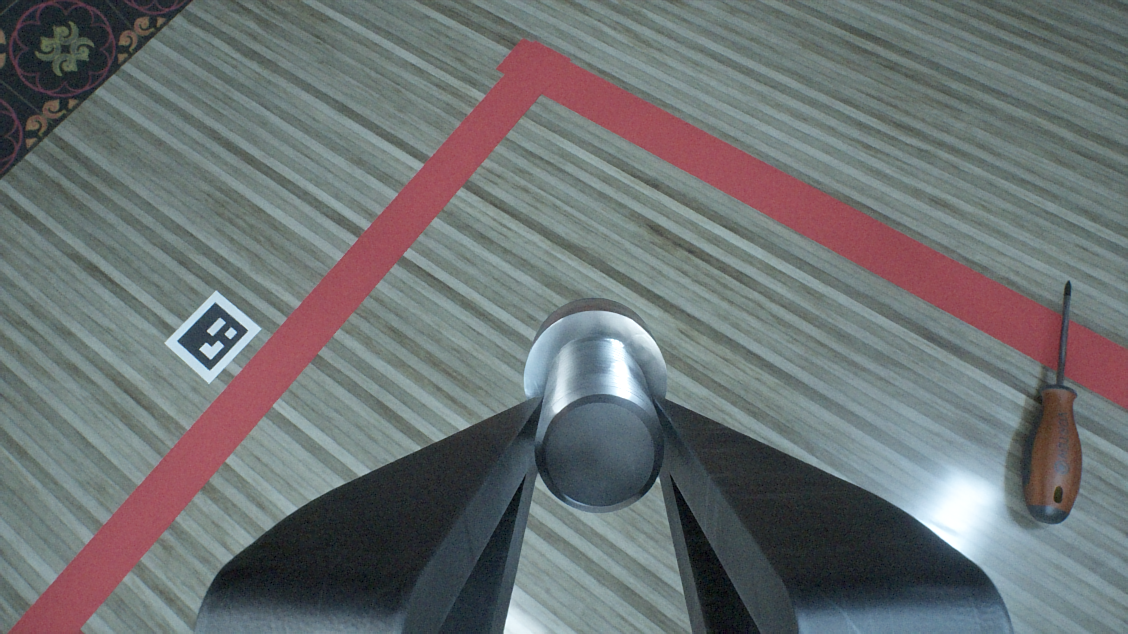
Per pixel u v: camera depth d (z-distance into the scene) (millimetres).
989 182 491
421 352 482
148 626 433
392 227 519
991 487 420
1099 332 447
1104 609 392
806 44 547
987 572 404
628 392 113
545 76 557
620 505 114
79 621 437
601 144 530
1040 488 397
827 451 436
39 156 572
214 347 497
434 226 517
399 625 68
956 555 74
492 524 104
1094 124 500
